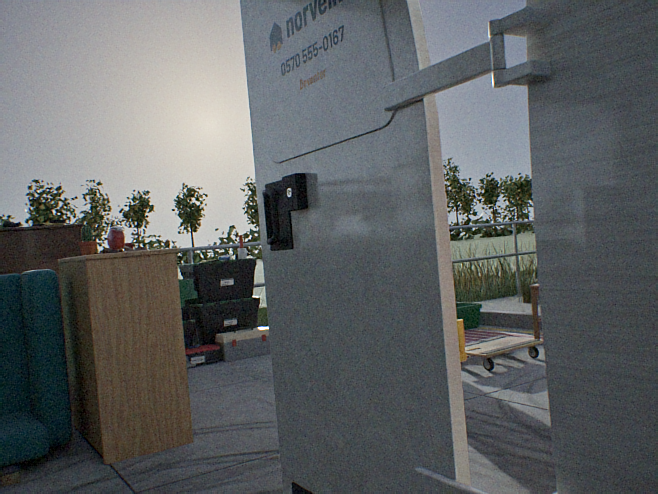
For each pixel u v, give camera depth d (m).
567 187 1.055
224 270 5.459
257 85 1.961
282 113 1.827
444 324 1.321
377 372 1.534
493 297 8.490
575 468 1.086
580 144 1.031
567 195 1.056
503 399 3.327
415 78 1.296
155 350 2.952
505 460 2.451
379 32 1.413
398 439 1.483
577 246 1.044
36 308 2.932
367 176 1.504
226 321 5.465
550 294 1.097
